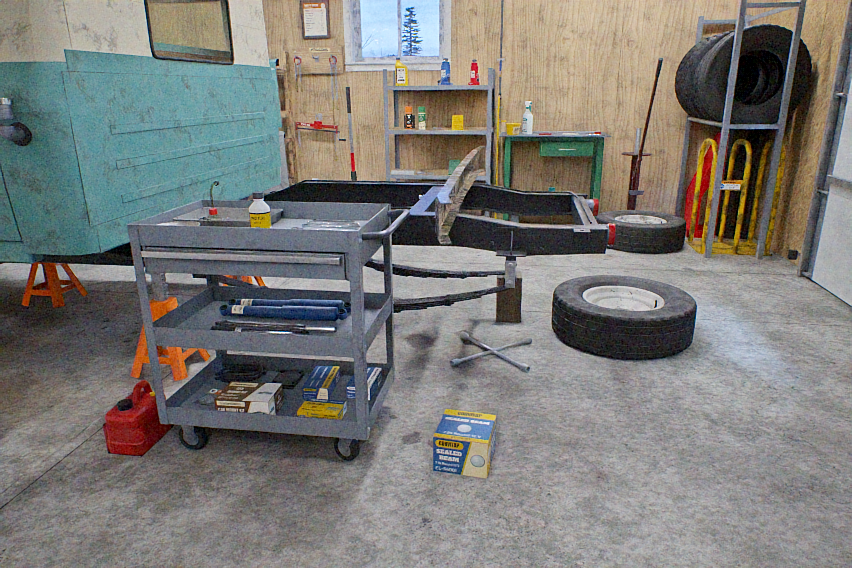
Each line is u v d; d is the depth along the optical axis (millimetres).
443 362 2909
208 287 2418
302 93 5869
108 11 2201
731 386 2658
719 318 3444
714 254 4770
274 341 1961
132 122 2361
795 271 4316
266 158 3592
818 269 4009
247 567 1665
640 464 2111
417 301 2496
